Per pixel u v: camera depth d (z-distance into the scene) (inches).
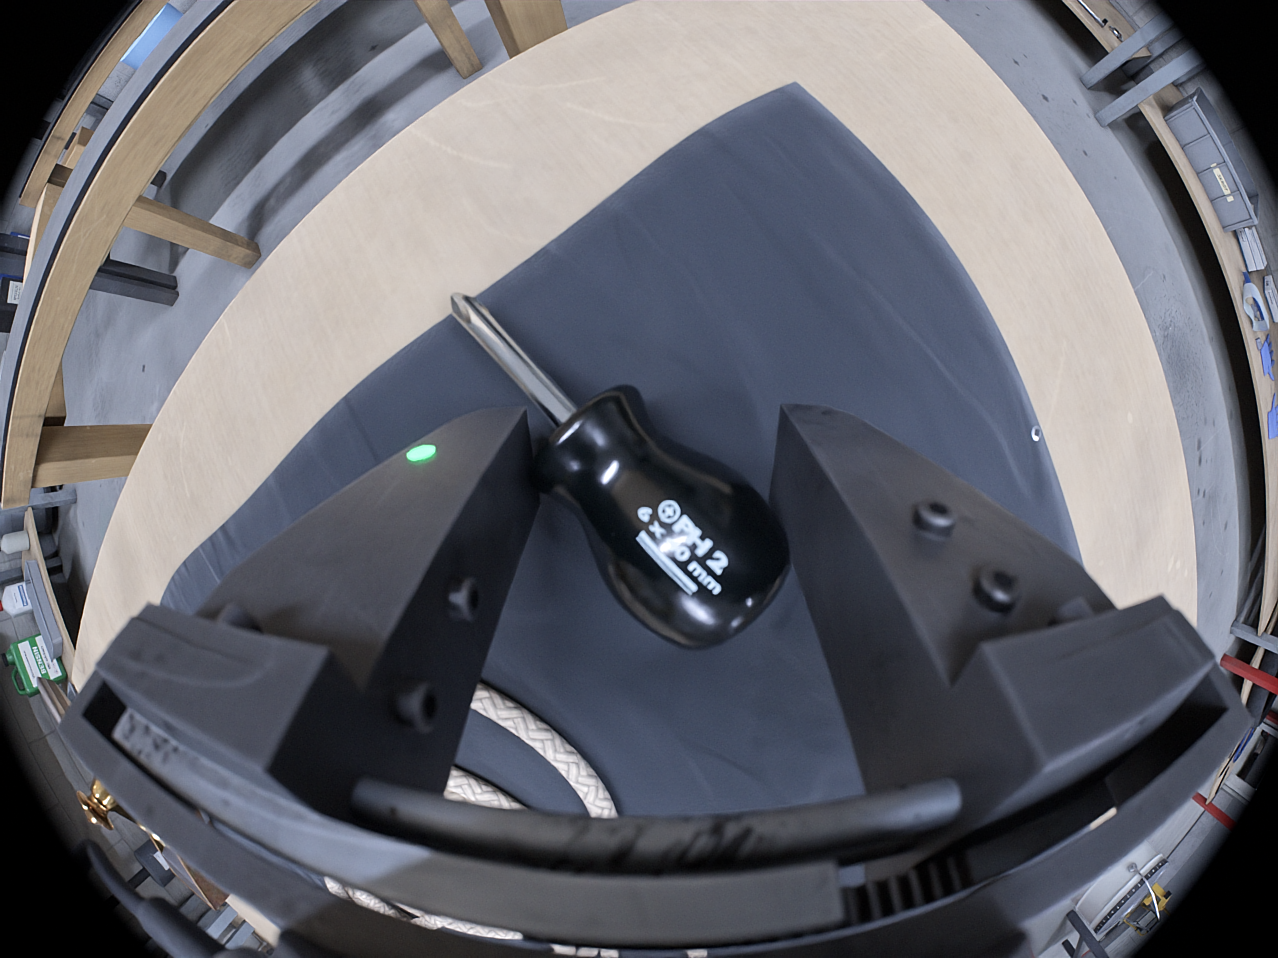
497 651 4.83
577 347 4.48
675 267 4.39
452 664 2.18
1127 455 4.30
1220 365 22.76
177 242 18.61
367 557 2.05
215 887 4.84
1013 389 4.31
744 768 4.82
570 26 24.59
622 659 4.77
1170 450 4.22
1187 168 14.95
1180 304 22.96
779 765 4.80
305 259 4.65
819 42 4.12
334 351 4.71
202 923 19.77
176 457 4.98
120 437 10.83
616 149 4.40
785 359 4.44
